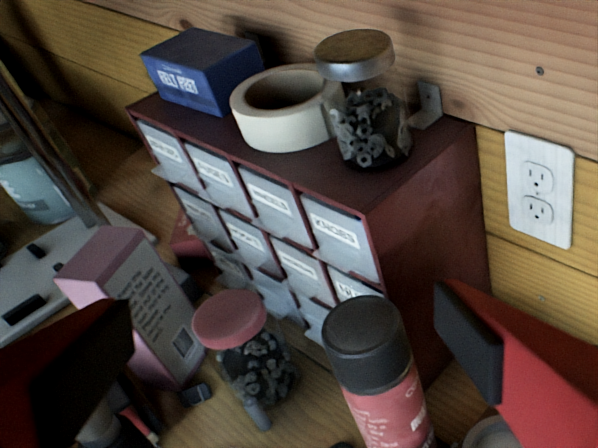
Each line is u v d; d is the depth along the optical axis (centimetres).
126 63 92.8
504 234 62.9
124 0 80.1
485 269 67.7
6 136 91.8
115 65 95.9
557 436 6.1
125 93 100.9
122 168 105.3
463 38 49.3
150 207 96.4
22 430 5.8
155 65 59.9
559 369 6.1
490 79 50.4
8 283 84.1
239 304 61.0
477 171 58.2
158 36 80.9
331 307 64.4
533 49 45.9
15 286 83.5
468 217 60.1
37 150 81.6
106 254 58.9
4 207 100.0
